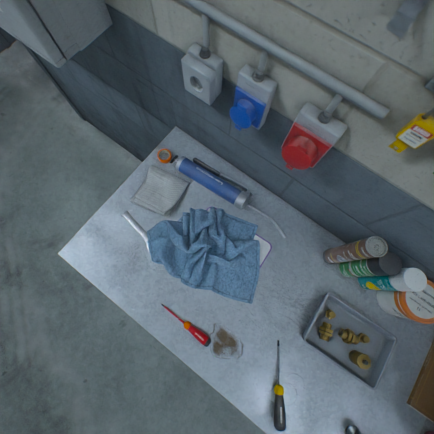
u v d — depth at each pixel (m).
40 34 0.555
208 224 0.783
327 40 0.372
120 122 1.384
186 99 0.755
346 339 0.726
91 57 0.944
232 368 0.734
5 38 2.033
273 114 0.570
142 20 0.596
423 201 0.498
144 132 1.258
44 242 1.670
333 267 0.815
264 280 0.801
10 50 2.082
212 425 1.415
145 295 0.783
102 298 1.584
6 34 2.031
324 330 0.729
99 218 0.845
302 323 0.769
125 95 1.030
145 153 1.581
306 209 0.831
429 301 0.678
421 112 0.370
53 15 0.552
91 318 1.552
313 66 0.403
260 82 0.484
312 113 0.467
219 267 0.800
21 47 2.092
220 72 0.548
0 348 1.499
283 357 0.743
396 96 0.374
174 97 0.790
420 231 0.573
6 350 1.497
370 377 0.722
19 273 1.615
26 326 1.534
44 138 1.873
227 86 0.592
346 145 0.508
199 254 0.761
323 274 0.809
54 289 1.593
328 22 0.352
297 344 0.753
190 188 0.879
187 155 0.913
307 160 0.505
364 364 0.698
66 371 1.473
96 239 0.827
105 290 0.785
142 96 0.934
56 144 1.862
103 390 1.451
